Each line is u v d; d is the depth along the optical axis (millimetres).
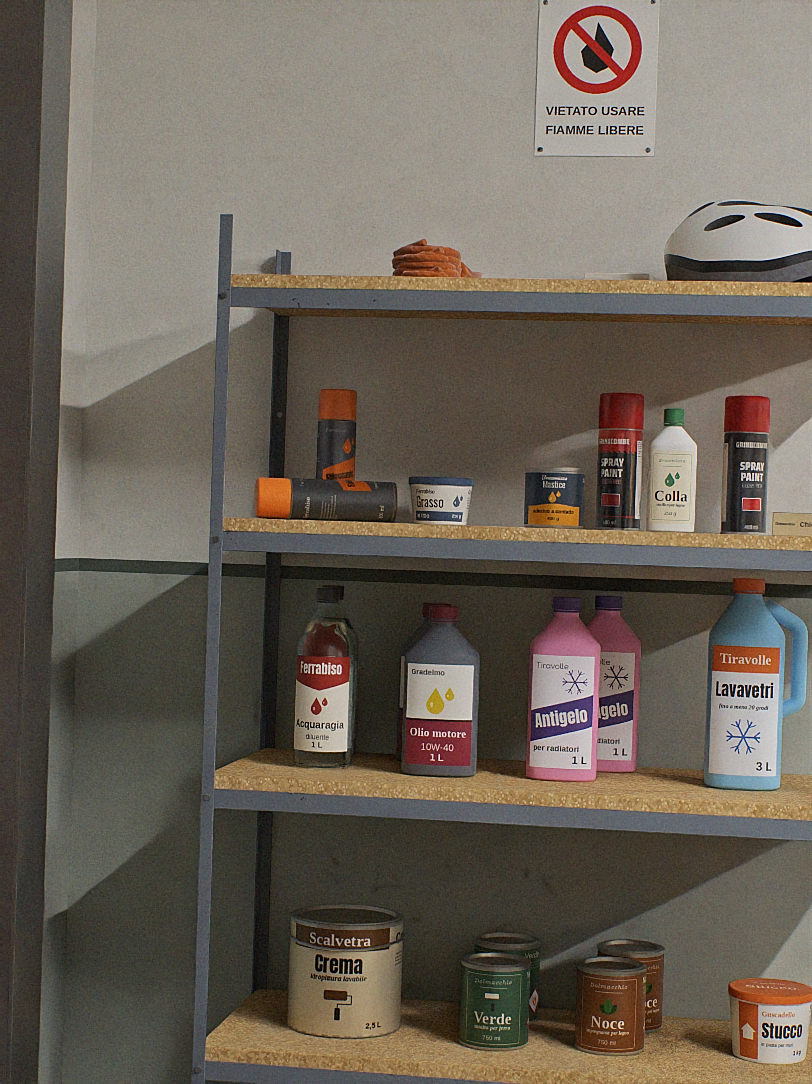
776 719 2856
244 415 3209
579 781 2885
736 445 2966
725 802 2726
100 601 3245
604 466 2999
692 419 3106
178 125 3224
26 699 2547
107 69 3241
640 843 3119
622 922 3123
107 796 3244
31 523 2543
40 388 2559
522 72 3142
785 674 3086
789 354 3084
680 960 3111
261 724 3173
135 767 3237
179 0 3223
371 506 2909
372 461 3179
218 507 2824
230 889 3215
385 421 3176
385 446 3176
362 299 2796
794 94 3081
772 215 2833
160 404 3229
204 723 2828
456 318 3144
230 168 3211
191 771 3223
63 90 2605
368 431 3180
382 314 3121
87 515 3248
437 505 2879
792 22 3081
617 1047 2858
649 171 3114
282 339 3194
